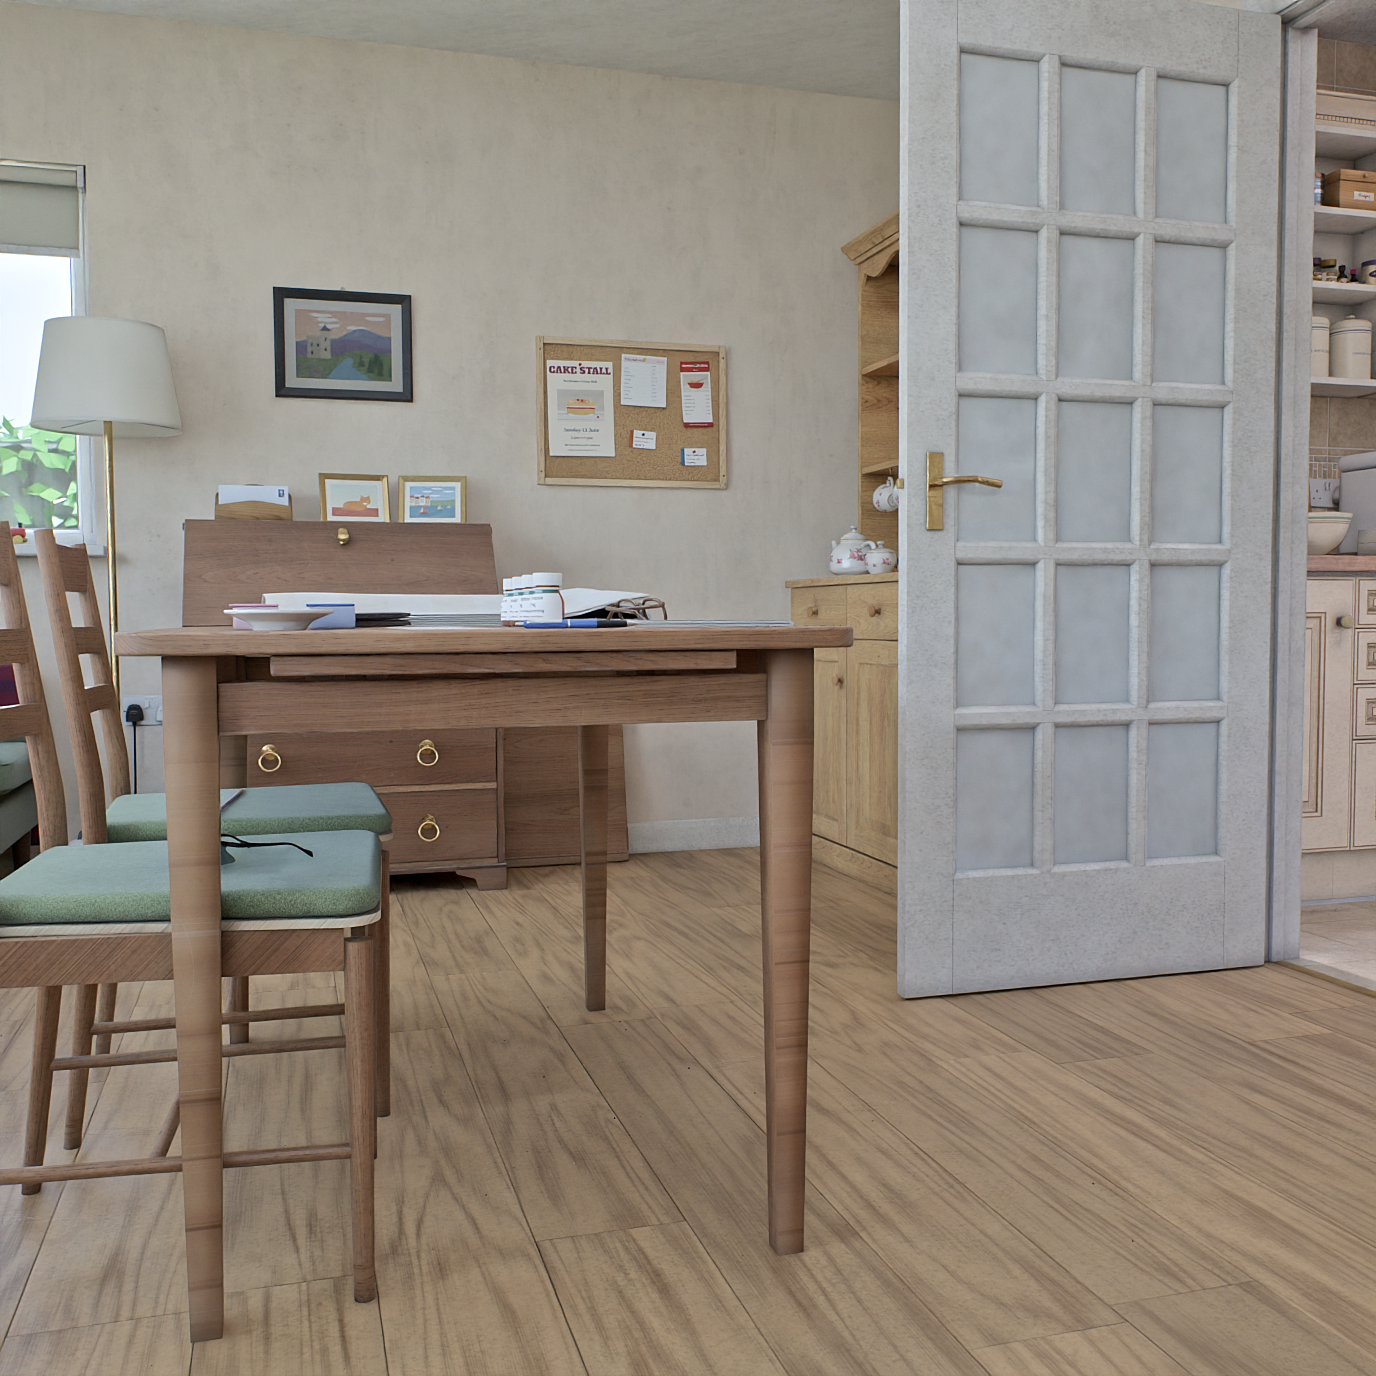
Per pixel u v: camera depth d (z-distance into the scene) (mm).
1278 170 2871
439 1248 1635
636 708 1532
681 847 4420
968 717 2681
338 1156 1495
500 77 4137
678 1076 2244
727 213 4363
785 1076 1598
